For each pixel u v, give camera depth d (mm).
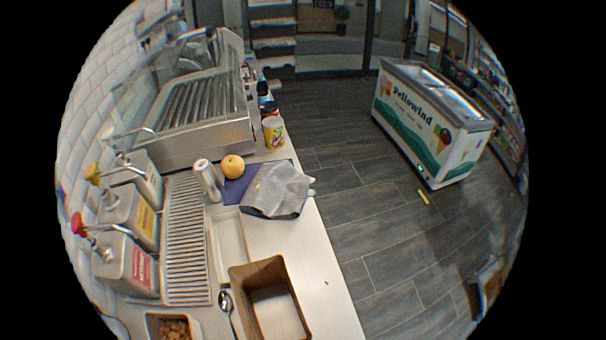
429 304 1136
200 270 504
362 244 1533
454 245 1426
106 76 512
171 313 357
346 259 1461
